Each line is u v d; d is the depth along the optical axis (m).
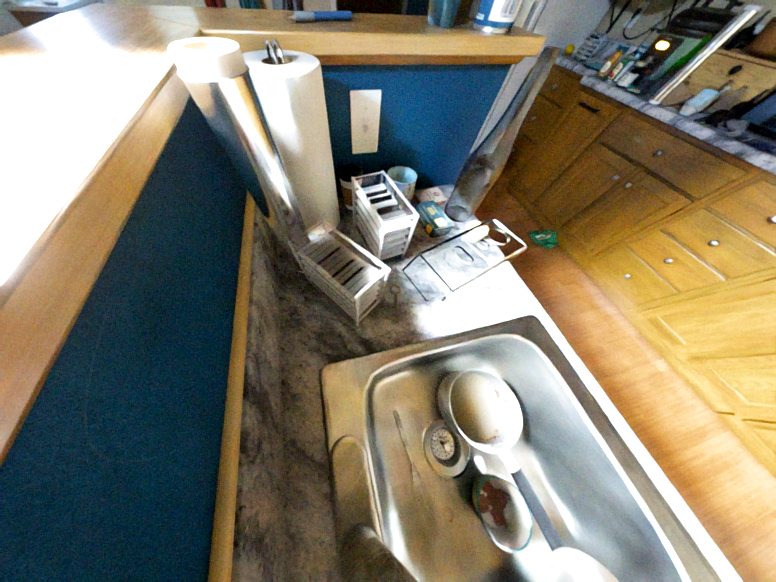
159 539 0.128
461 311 0.404
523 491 0.326
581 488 0.341
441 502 0.380
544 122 1.762
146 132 0.138
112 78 0.160
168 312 0.167
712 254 1.013
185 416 0.164
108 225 0.103
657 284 1.209
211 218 0.256
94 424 0.109
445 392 0.424
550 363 0.358
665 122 1.071
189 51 0.144
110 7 0.294
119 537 0.110
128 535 0.113
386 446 0.415
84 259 0.090
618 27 1.506
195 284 0.205
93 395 0.110
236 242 0.309
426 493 0.383
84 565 0.095
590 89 1.339
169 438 0.147
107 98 0.141
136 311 0.142
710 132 0.955
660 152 1.090
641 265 1.258
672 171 1.080
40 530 0.085
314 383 0.325
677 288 1.151
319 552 0.235
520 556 0.340
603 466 0.305
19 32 0.210
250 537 0.184
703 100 0.968
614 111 1.242
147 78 0.163
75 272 0.086
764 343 0.929
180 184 0.212
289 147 0.294
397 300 0.409
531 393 0.404
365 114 0.403
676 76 1.019
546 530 0.300
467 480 0.399
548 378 0.365
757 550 0.879
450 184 0.624
